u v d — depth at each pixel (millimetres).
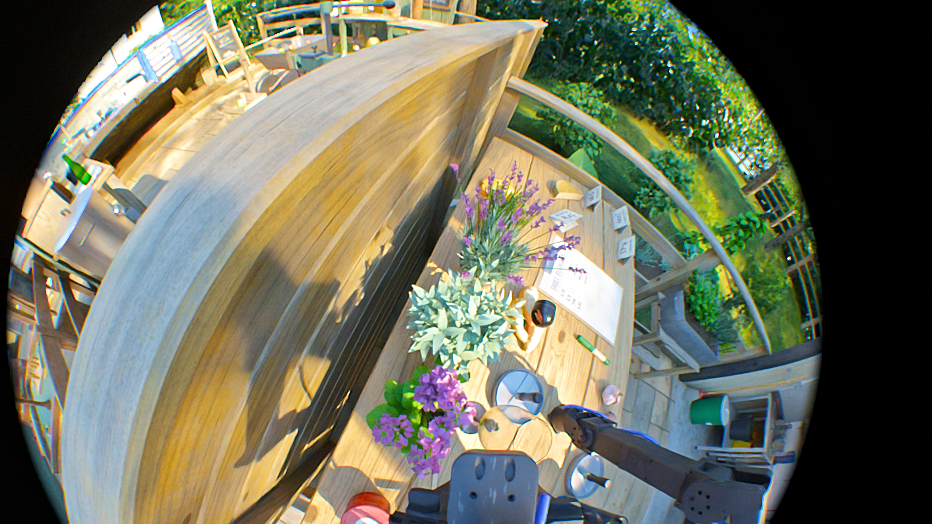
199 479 182
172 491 136
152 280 75
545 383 496
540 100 582
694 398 1331
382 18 1276
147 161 1499
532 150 835
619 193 2126
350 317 578
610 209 709
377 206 401
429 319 347
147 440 62
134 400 60
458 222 582
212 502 215
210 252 82
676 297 812
